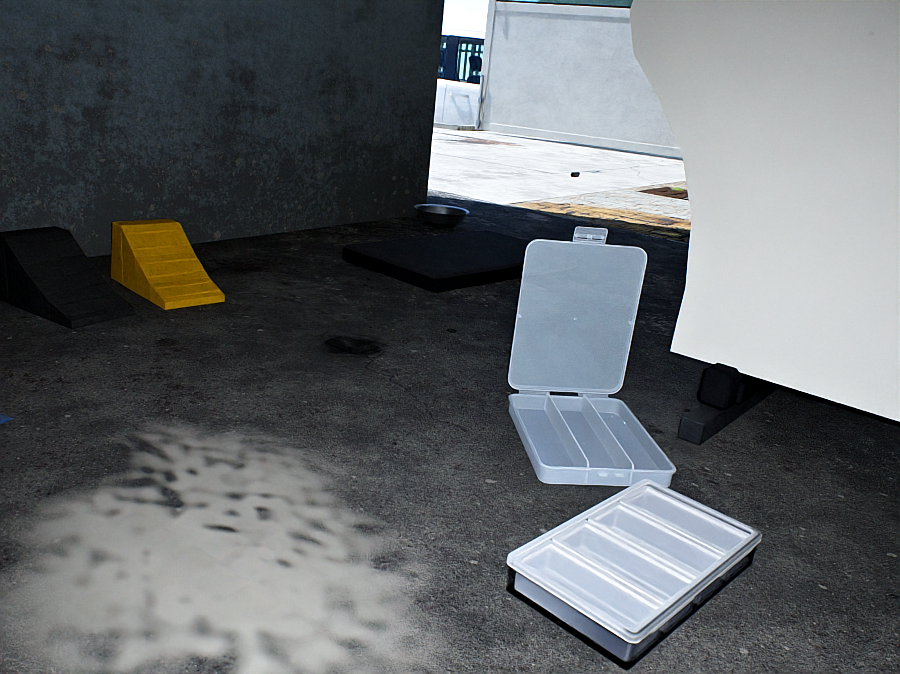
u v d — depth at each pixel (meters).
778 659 0.561
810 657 0.568
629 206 2.810
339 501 0.706
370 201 2.004
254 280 1.372
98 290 1.130
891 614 0.626
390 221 2.052
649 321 1.379
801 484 0.830
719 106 1.035
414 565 0.624
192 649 0.512
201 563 0.597
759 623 0.598
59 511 0.649
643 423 0.944
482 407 0.940
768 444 0.921
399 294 1.382
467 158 3.910
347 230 1.900
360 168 1.940
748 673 0.543
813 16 1.014
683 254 2.027
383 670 0.512
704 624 0.590
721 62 1.060
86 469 0.712
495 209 2.422
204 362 0.987
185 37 1.451
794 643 0.580
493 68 5.835
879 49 0.948
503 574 0.625
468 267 1.484
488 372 1.056
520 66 5.727
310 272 1.466
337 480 0.742
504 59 5.776
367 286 1.411
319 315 1.223
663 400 1.025
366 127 1.918
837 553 0.706
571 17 5.459
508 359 1.116
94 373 0.921
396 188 2.076
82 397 0.856
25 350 0.973
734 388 0.919
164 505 0.671
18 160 1.265
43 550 0.596
